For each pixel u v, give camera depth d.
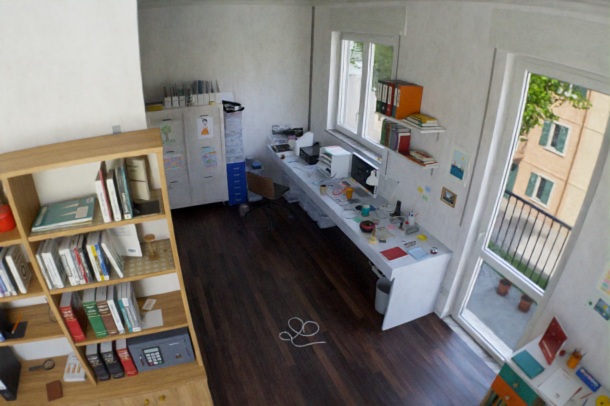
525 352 2.097
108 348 1.758
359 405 2.568
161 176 1.415
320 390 2.696
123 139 1.446
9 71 1.207
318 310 3.532
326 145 5.255
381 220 3.635
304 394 2.659
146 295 1.984
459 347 3.073
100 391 1.746
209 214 5.182
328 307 3.573
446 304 3.343
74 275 1.465
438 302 3.443
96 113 1.469
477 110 2.614
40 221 1.354
